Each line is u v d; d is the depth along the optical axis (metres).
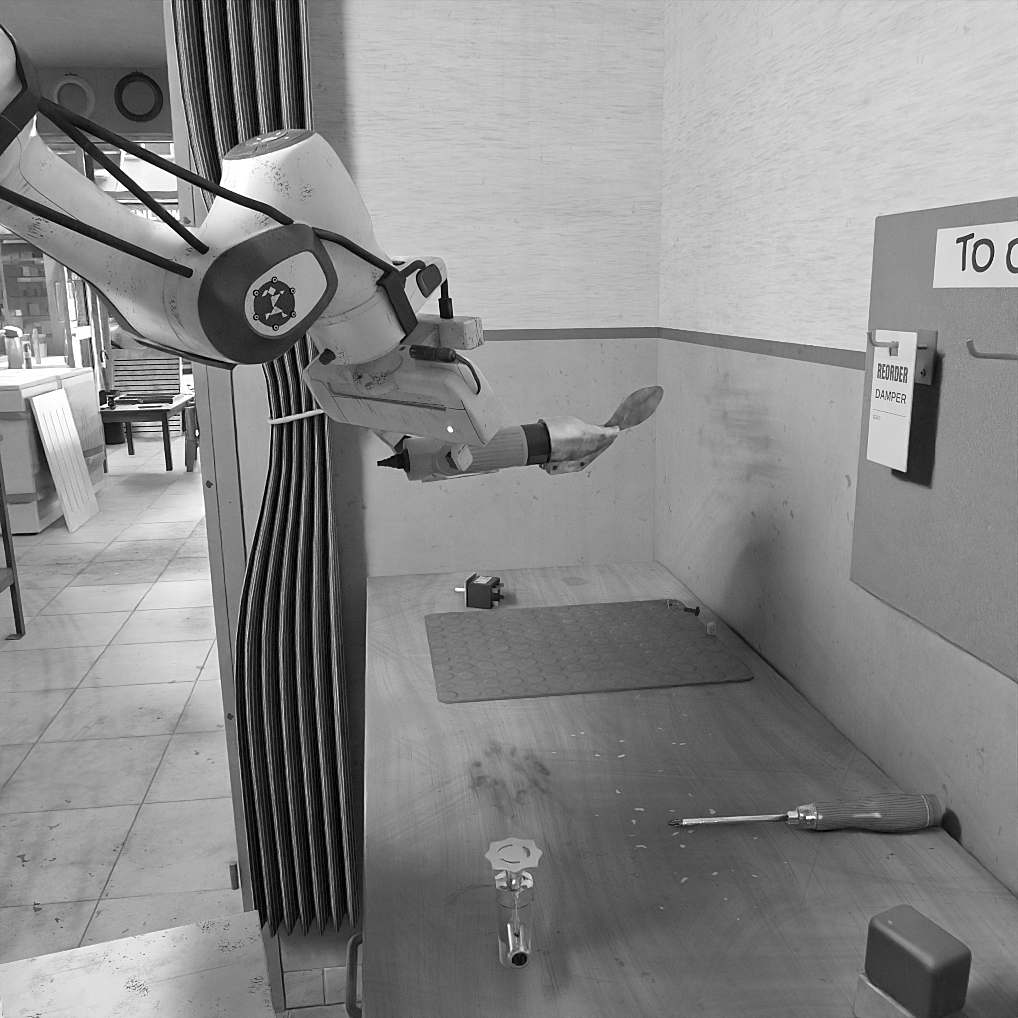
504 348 1.483
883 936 0.527
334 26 1.339
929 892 0.677
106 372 8.365
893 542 0.813
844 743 0.905
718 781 0.839
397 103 1.376
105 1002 0.691
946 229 0.714
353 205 0.690
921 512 0.768
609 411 1.532
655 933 0.640
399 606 1.321
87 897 2.027
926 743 0.802
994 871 0.714
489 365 1.486
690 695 1.019
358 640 1.558
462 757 0.889
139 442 8.428
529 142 1.416
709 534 1.320
